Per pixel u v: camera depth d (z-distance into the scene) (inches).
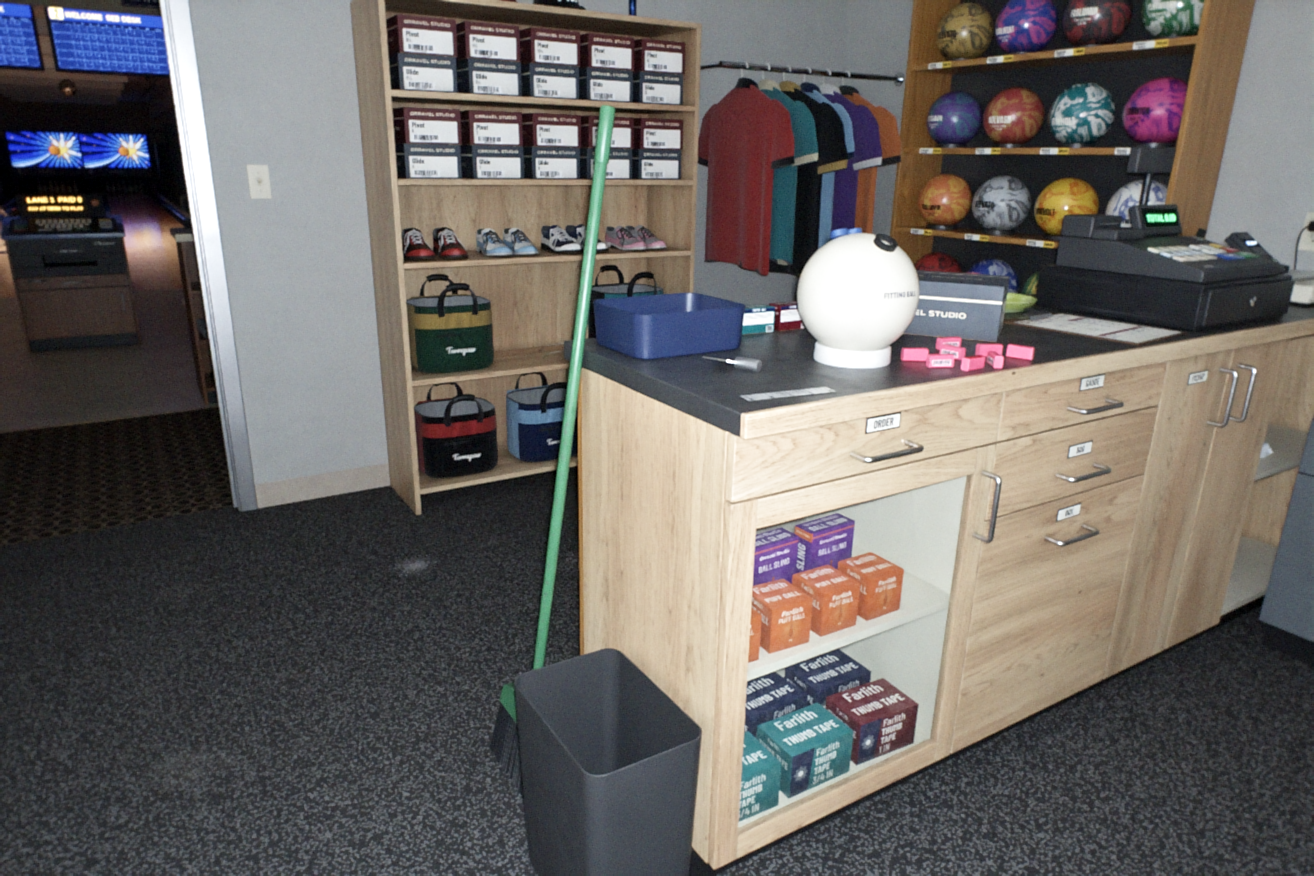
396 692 86.20
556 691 64.04
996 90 136.72
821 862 66.21
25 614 99.41
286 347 126.10
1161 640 87.74
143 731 79.76
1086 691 88.12
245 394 124.92
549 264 143.81
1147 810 72.15
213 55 111.65
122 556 114.00
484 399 138.77
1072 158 127.75
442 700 85.07
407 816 70.08
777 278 170.64
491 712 83.36
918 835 69.03
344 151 122.97
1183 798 73.60
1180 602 87.63
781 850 67.29
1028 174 134.18
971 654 69.88
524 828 69.04
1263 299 80.01
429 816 70.12
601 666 65.70
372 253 127.64
